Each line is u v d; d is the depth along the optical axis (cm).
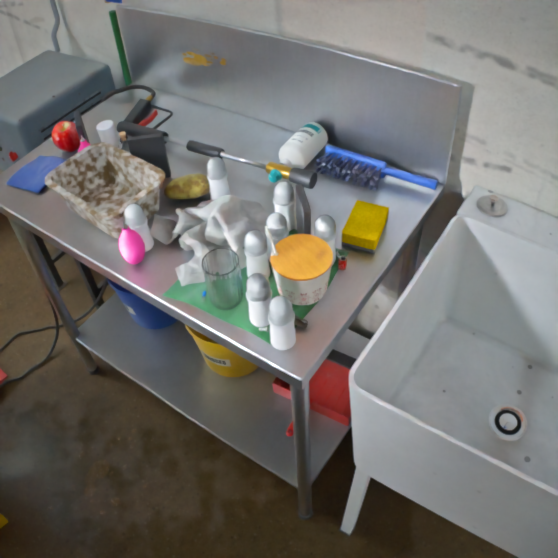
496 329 126.8
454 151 118.5
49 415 185.3
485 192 117.9
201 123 143.4
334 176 124.9
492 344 128.9
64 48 178.4
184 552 153.2
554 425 113.6
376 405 87.5
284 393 159.9
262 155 132.2
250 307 96.0
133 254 106.4
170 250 112.8
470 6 94.1
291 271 95.9
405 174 120.1
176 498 164.4
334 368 166.5
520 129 105.0
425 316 120.2
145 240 111.0
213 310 101.7
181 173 129.5
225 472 169.4
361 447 103.8
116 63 167.6
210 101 148.3
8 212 126.5
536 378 121.8
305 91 126.9
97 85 161.6
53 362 200.1
